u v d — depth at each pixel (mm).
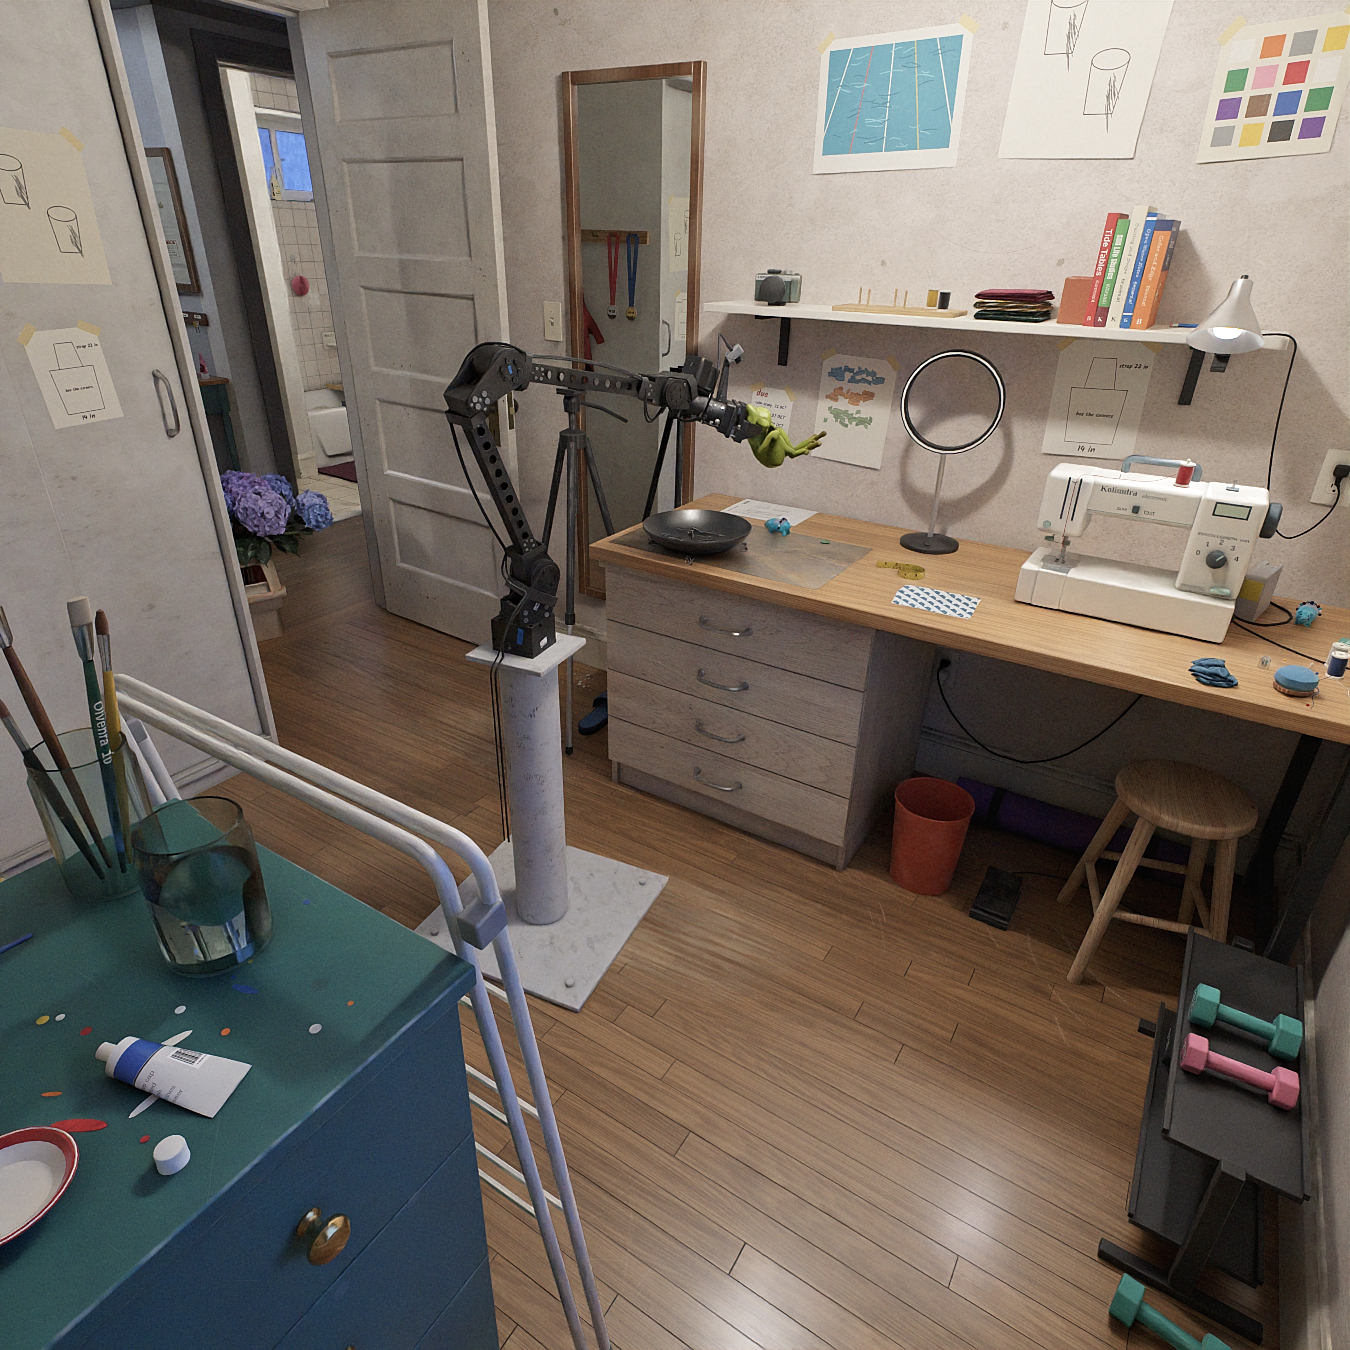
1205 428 1943
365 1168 689
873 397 2311
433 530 3276
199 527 2277
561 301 2729
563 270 2683
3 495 1875
